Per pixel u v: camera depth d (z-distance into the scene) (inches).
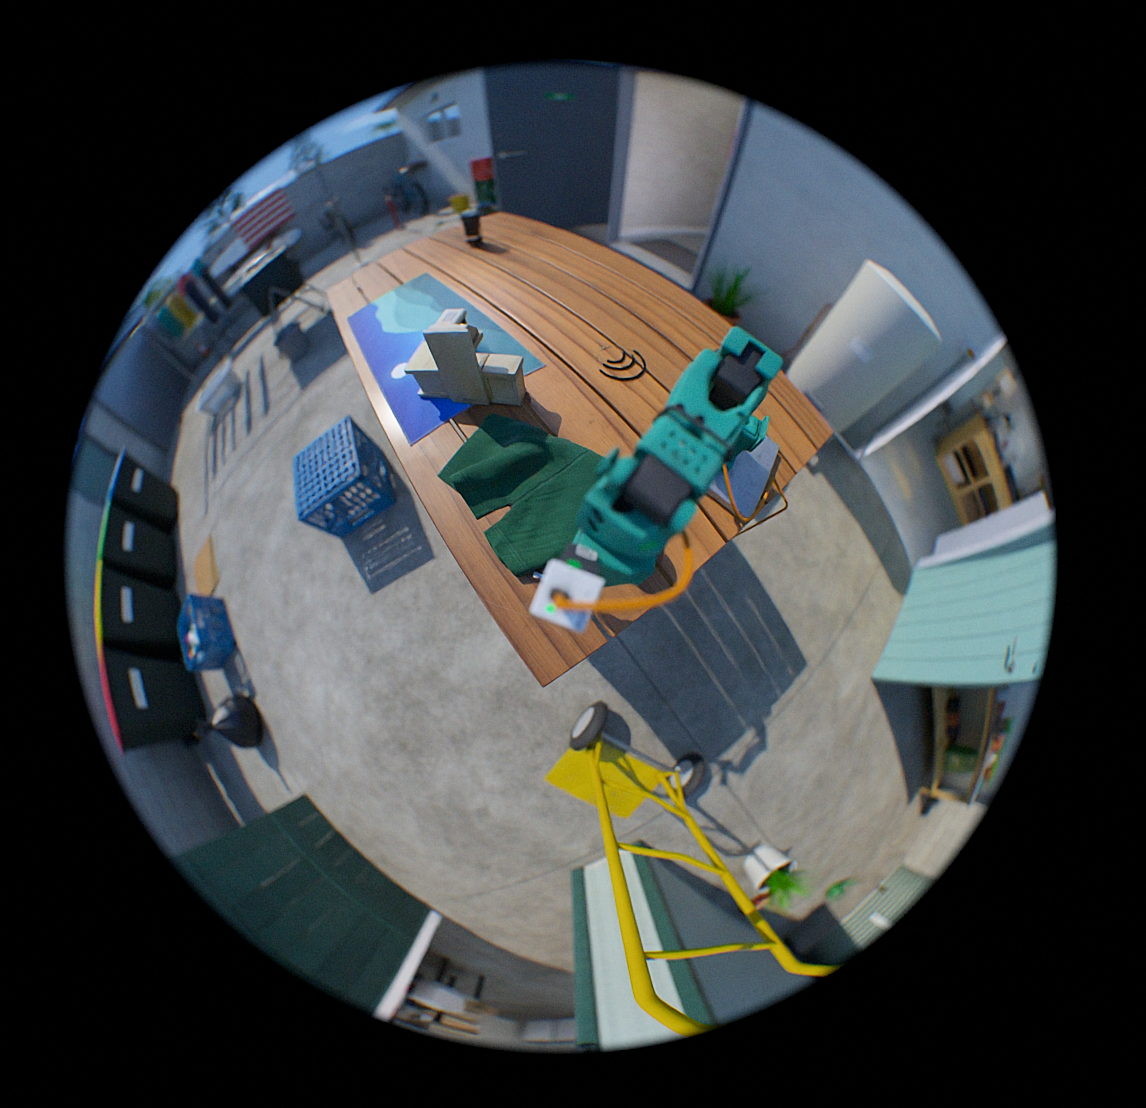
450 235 24.42
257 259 41.23
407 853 34.80
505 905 32.30
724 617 43.89
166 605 36.10
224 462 52.54
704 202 55.87
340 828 34.93
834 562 45.38
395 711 41.17
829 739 38.22
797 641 42.70
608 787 38.55
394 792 37.96
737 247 38.56
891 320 15.11
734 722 40.39
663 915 17.44
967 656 15.40
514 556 14.99
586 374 17.80
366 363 18.74
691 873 33.55
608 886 27.67
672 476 6.76
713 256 46.03
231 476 51.21
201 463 53.68
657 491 6.73
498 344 18.46
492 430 16.51
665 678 42.25
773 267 36.01
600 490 7.88
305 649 42.82
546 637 14.69
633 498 7.14
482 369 14.53
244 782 34.29
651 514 7.19
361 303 21.18
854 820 31.42
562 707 41.61
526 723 41.12
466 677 42.49
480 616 44.29
